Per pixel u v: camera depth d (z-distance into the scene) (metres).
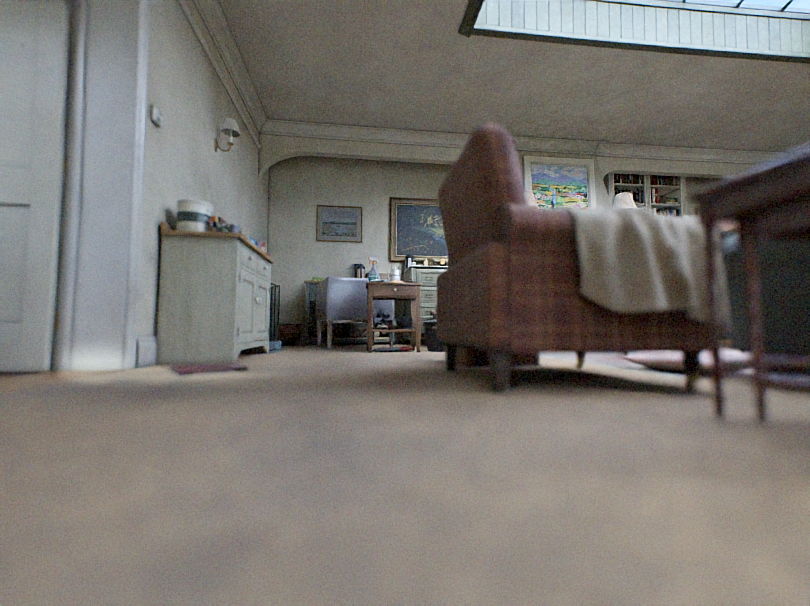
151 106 2.139
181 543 0.373
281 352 3.222
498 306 1.178
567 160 4.922
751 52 3.366
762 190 0.810
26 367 1.796
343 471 0.551
